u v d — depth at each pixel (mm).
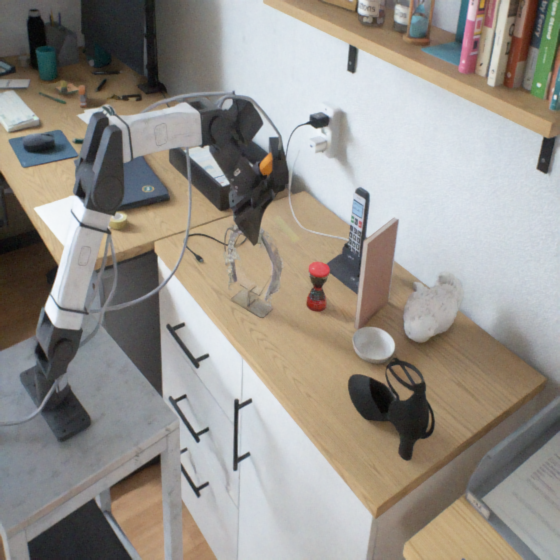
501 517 1127
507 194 1406
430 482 1229
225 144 1282
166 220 1849
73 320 1206
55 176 2011
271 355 1392
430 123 1547
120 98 2547
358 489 1142
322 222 1857
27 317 2719
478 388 1356
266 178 1355
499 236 1446
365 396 1252
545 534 1104
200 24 2373
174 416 1271
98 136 1160
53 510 1111
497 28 1128
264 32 2044
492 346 1469
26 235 3131
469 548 1080
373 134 1721
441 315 1439
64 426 1217
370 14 1417
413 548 1073
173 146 1224
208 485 1752
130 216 1852
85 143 1168
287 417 1312
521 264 1413
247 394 1443
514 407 1335
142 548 1923
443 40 1379
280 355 1394
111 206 1158
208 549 1935
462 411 1300
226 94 1330
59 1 2960
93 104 2494
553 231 1330
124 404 1287
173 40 2579
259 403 1403
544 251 1358
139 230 1796
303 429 1260
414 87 1566
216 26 2281
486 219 1467
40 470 1149
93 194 1127
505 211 1419
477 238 1500
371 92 1695
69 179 2002
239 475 1573
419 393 1120
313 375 1352
